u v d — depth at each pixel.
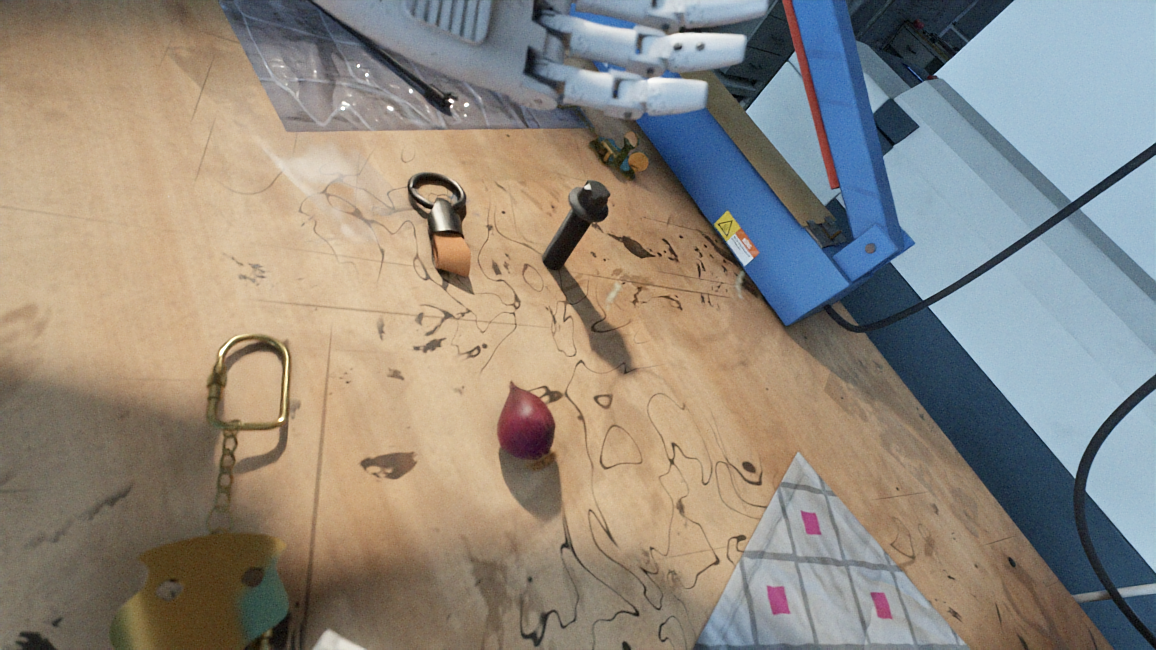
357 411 0.217
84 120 0.231
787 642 0.254
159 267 0.211
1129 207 1.359
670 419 0.301
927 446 0.423
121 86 0.249
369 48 0.360
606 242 0.367
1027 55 1.445
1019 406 0.554
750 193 0.419
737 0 0.189
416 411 0.229
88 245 0.203
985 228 0.545
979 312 0.563
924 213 0.584
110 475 0.168
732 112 0.457
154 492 0.170
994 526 0.404
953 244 0.568
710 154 0.437
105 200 0.216
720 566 0.261
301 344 0.221
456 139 0.351
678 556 0.253
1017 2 1.437
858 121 0.360
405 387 0.233
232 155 0.258
